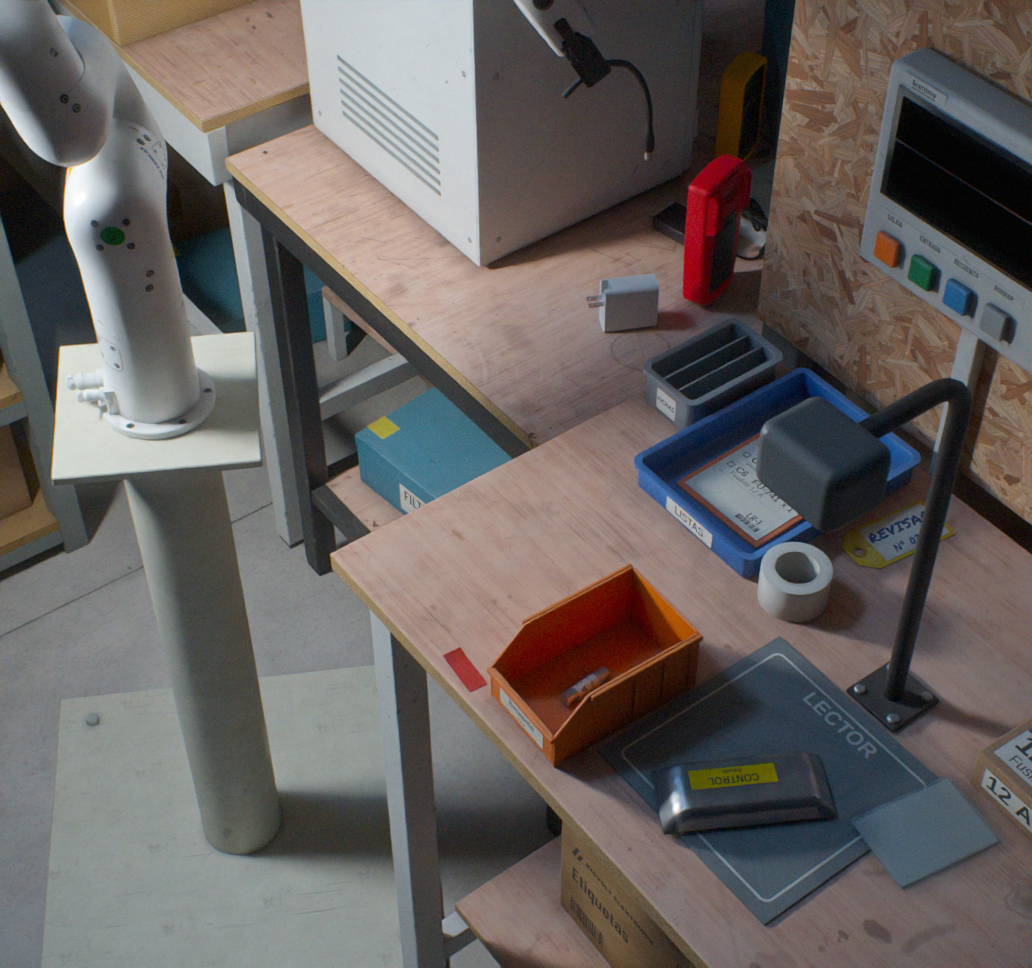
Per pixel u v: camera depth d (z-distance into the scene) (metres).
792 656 1.646
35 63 1.636
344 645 2.820
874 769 1.558
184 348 1.909
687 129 2.298
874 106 1.684
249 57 2.440
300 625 2.848
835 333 1.882
